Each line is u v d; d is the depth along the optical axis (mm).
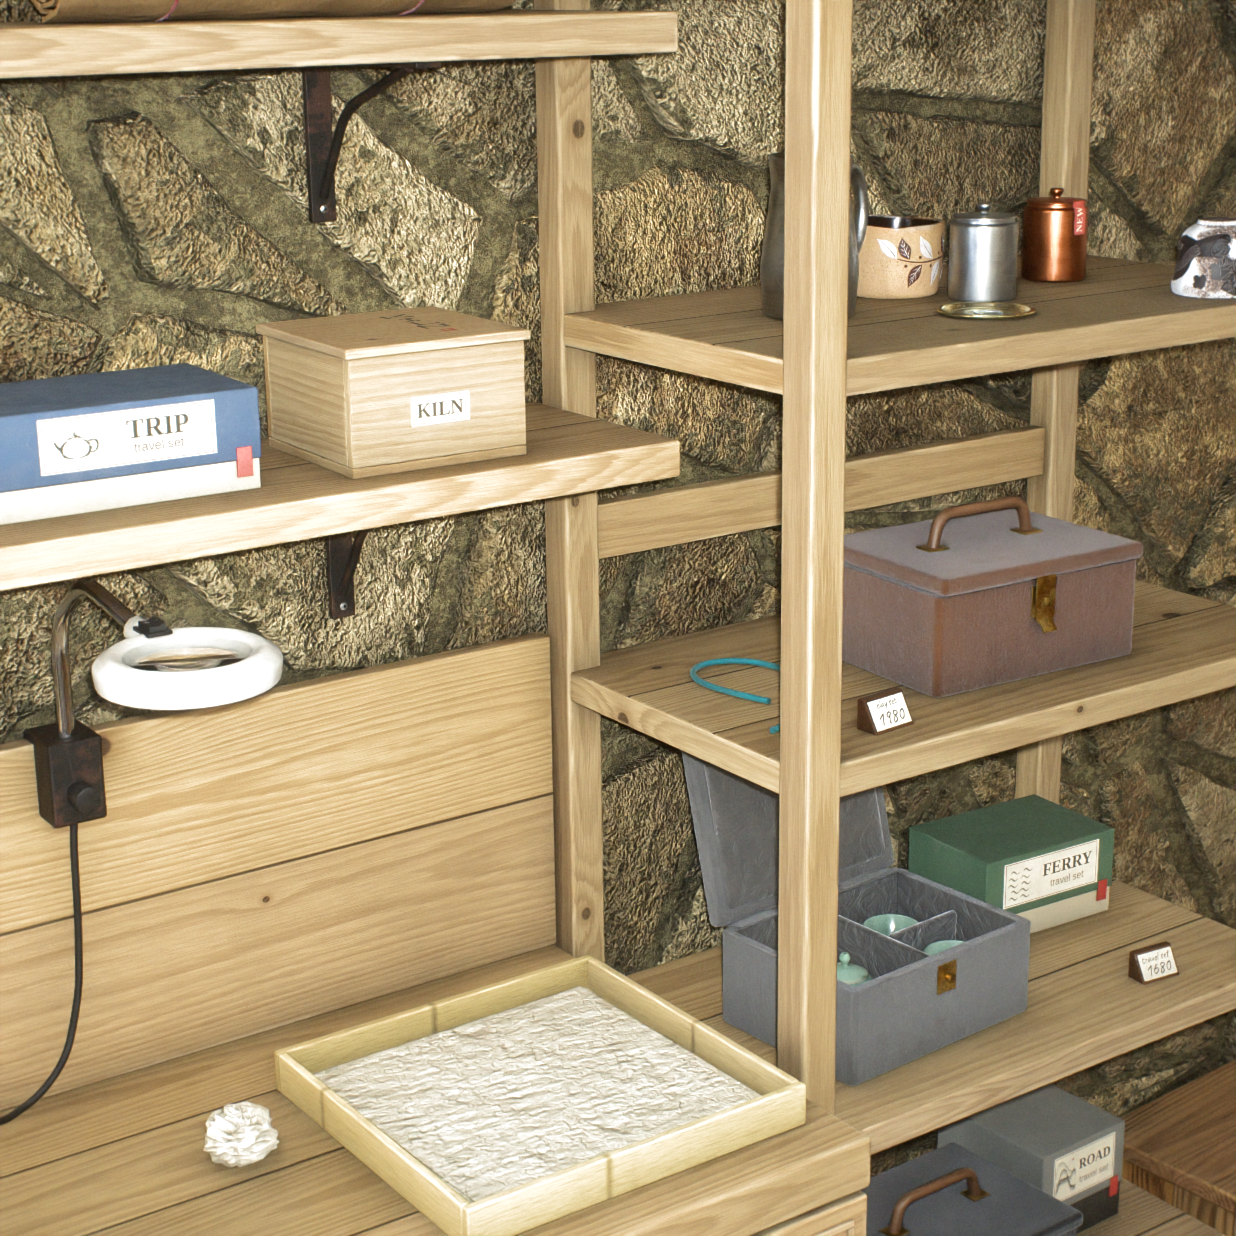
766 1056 1980
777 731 1819
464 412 1687
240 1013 1887
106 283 1729
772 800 2063
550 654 2001
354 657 1912
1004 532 2014
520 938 2045
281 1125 1751
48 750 1695
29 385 1622
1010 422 2293
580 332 1877
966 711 1864
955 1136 2353
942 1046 1989
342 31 1525
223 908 1855
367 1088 1771
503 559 1970
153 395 1577
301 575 1861
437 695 1931
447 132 1860
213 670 1449
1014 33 2179
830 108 1589
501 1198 1579
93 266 1701
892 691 1833
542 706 2000
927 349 1699
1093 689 1917
